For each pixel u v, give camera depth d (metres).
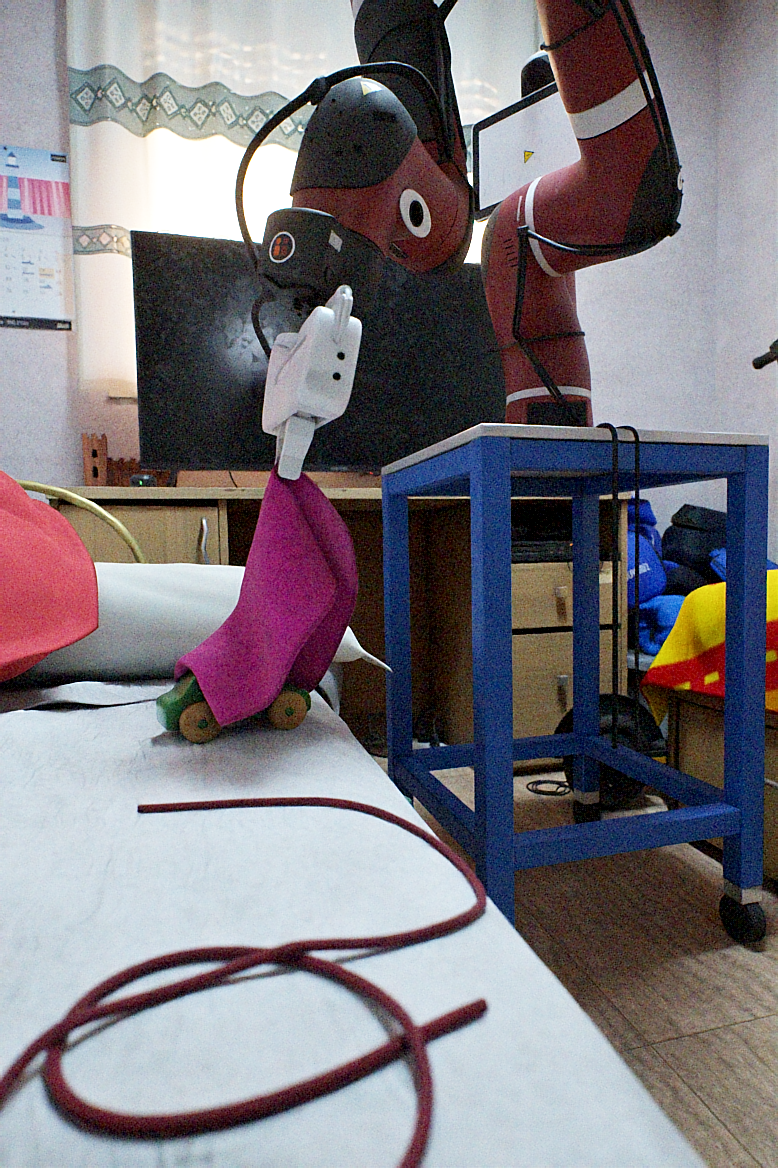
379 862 0.335
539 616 1.793
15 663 0.615
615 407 2.420
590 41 0.779
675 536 2.278
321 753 0.520
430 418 1.876
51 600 0.640
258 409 1.751
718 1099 0.751
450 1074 0.199
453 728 2.012
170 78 1.888
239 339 1.728
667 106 2.405
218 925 0.283
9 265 1.884
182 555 1.544
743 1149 0.689
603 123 0.838
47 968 0.255
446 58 0.667
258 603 0.569
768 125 2.253
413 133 0.557
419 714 2.282
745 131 2.346
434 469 1.032
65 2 1.886
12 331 1.899
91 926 0.284
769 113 2.247
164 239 1.667
